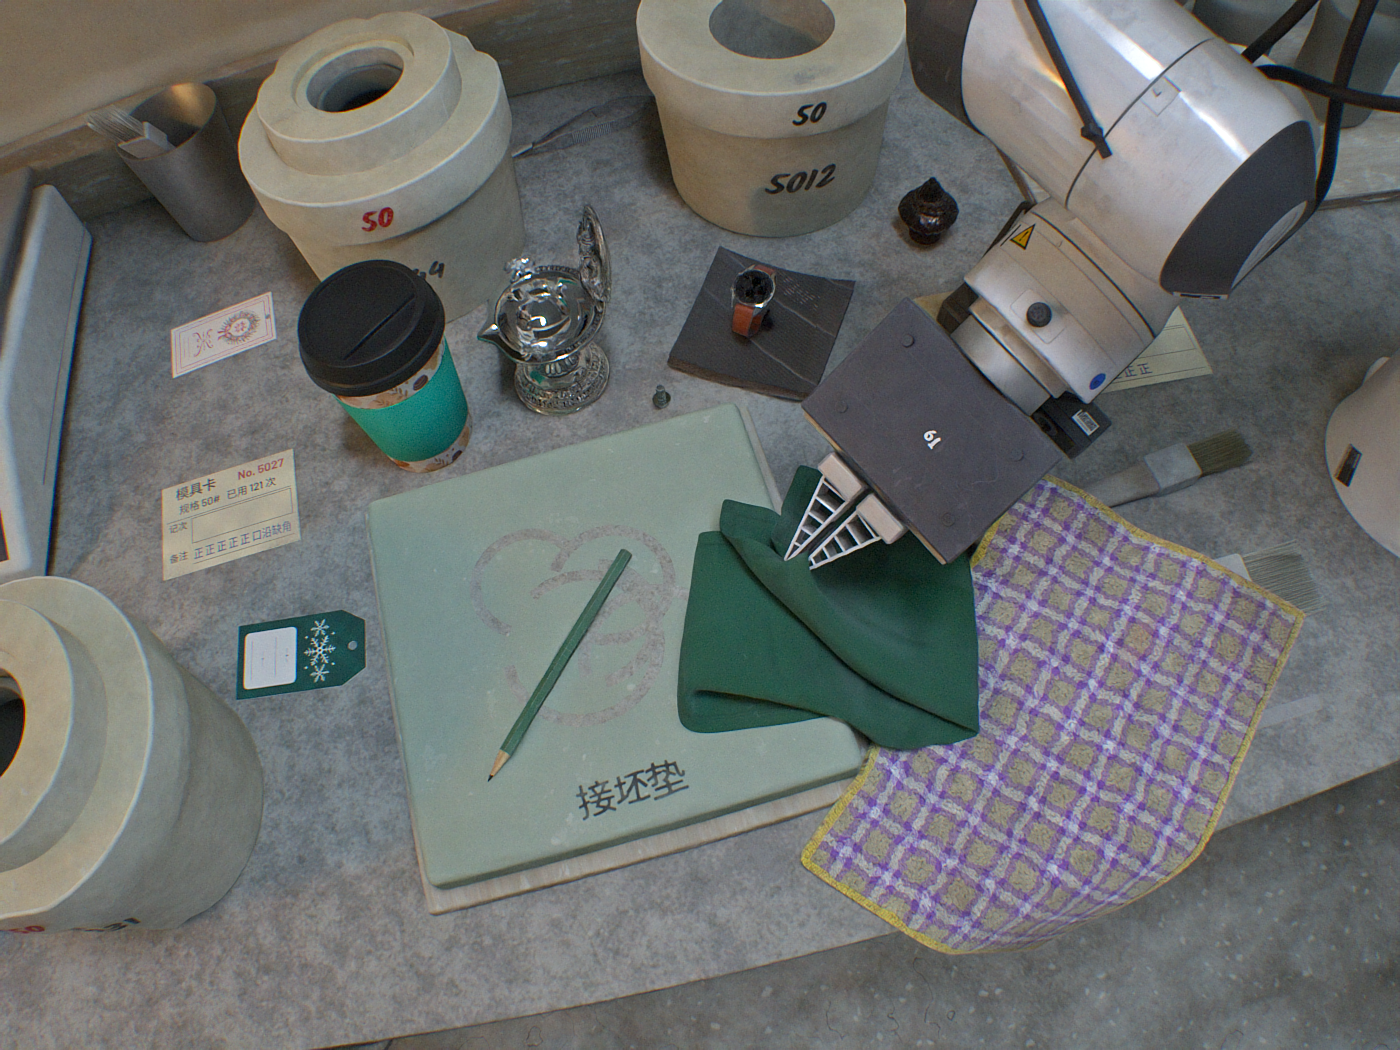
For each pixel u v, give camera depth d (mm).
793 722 524
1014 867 516
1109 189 349
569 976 511
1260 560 580
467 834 509
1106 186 350
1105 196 353
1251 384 648
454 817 514
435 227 623
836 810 529
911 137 768
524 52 782
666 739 526
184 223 747
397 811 556
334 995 511
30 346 647
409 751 531
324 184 582
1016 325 439
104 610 461
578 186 764
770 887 527
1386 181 713
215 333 725
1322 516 601
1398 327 664
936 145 763
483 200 641
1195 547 597
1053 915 523
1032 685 555
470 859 503
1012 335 451
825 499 521
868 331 684
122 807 415
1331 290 682
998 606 578
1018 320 438
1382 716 539
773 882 528
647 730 529
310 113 571
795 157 647
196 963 520
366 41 610
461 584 574
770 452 646
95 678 437
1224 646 552
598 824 508
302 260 752
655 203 750
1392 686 546
